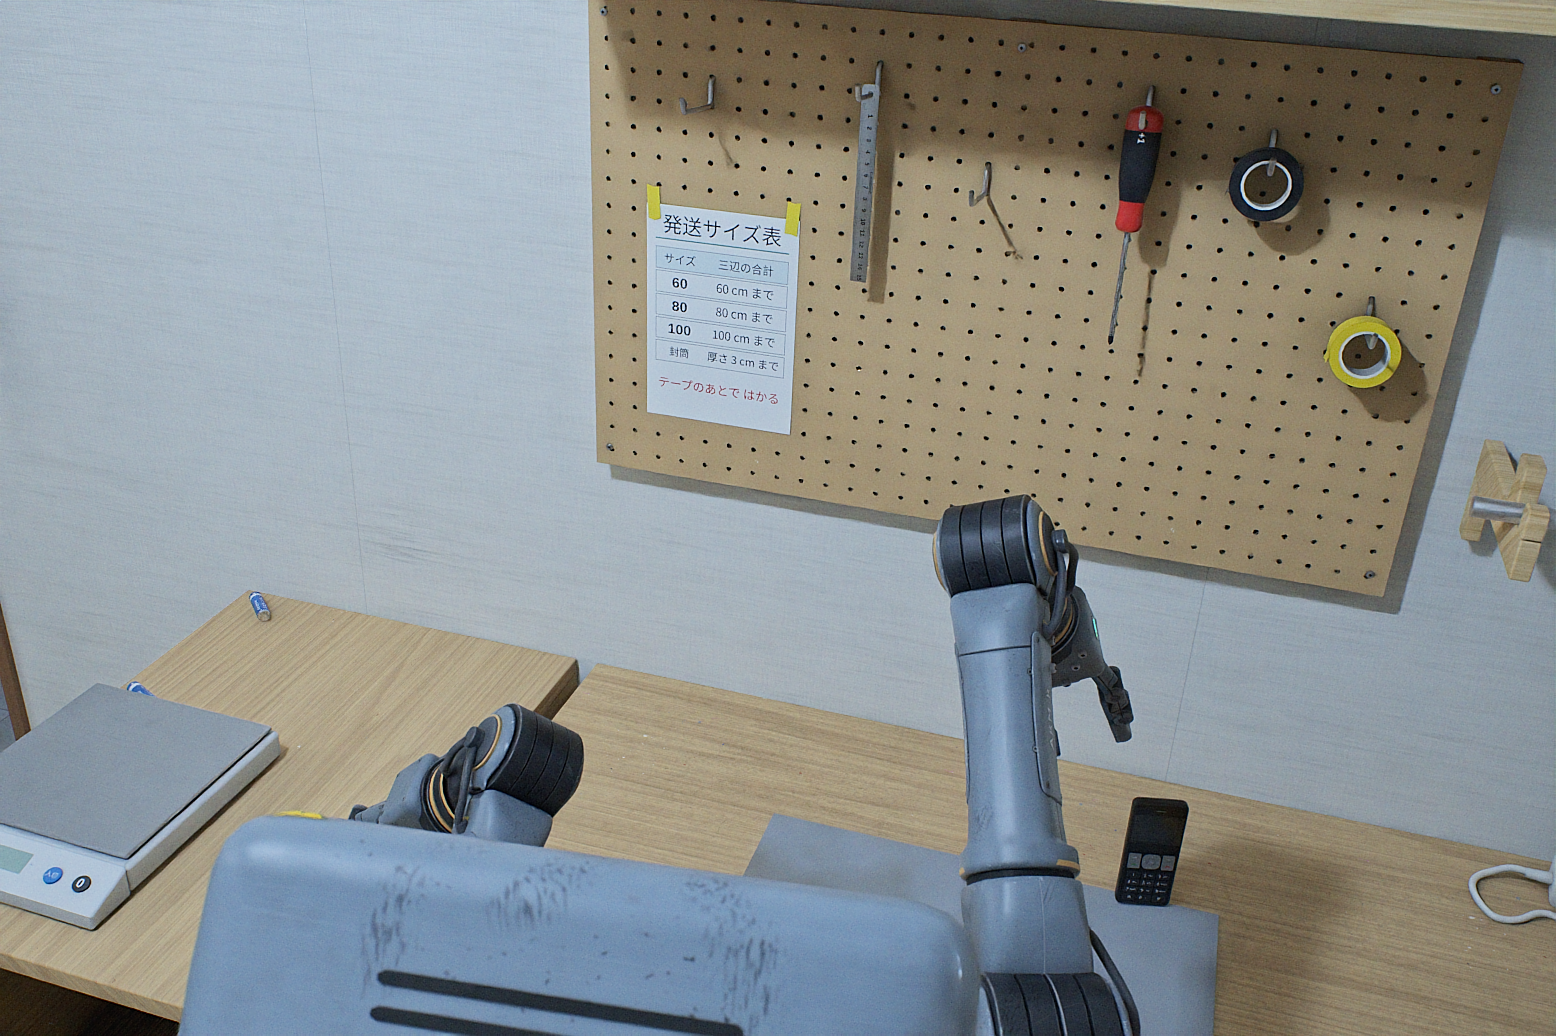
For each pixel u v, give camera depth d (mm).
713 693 1555
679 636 1556
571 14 1294
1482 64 1070
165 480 1684
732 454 1408
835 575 1463
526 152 1366
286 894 337
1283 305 1189
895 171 1239
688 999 322
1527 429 1199
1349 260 1158
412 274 1462
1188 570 1345
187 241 1528
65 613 1834
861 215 1235
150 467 1683
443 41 1343
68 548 1782
